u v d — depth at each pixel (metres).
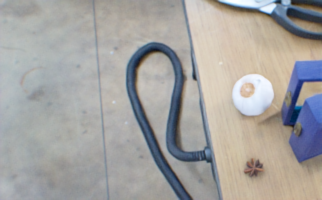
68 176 1.239
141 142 1.313
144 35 1.492
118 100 1.368
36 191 1.209
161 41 1.489
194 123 1.363
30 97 1.336
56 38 1.443
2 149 1.252
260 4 0.634
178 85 1.382
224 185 0.516
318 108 0.439
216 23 0.624
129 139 1.313
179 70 1.409
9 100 1.323
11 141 1.265
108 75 1.404
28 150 1.259
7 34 1.428
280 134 0.556
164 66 1.445
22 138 1.274
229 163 0.529
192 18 0.623
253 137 0.549
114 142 1.303
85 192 1.225
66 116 1.322
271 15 0.632
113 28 1.489
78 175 1.244
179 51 1.479
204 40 0.608
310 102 0.441
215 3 0.641
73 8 1.507
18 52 1.402
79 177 1.242
